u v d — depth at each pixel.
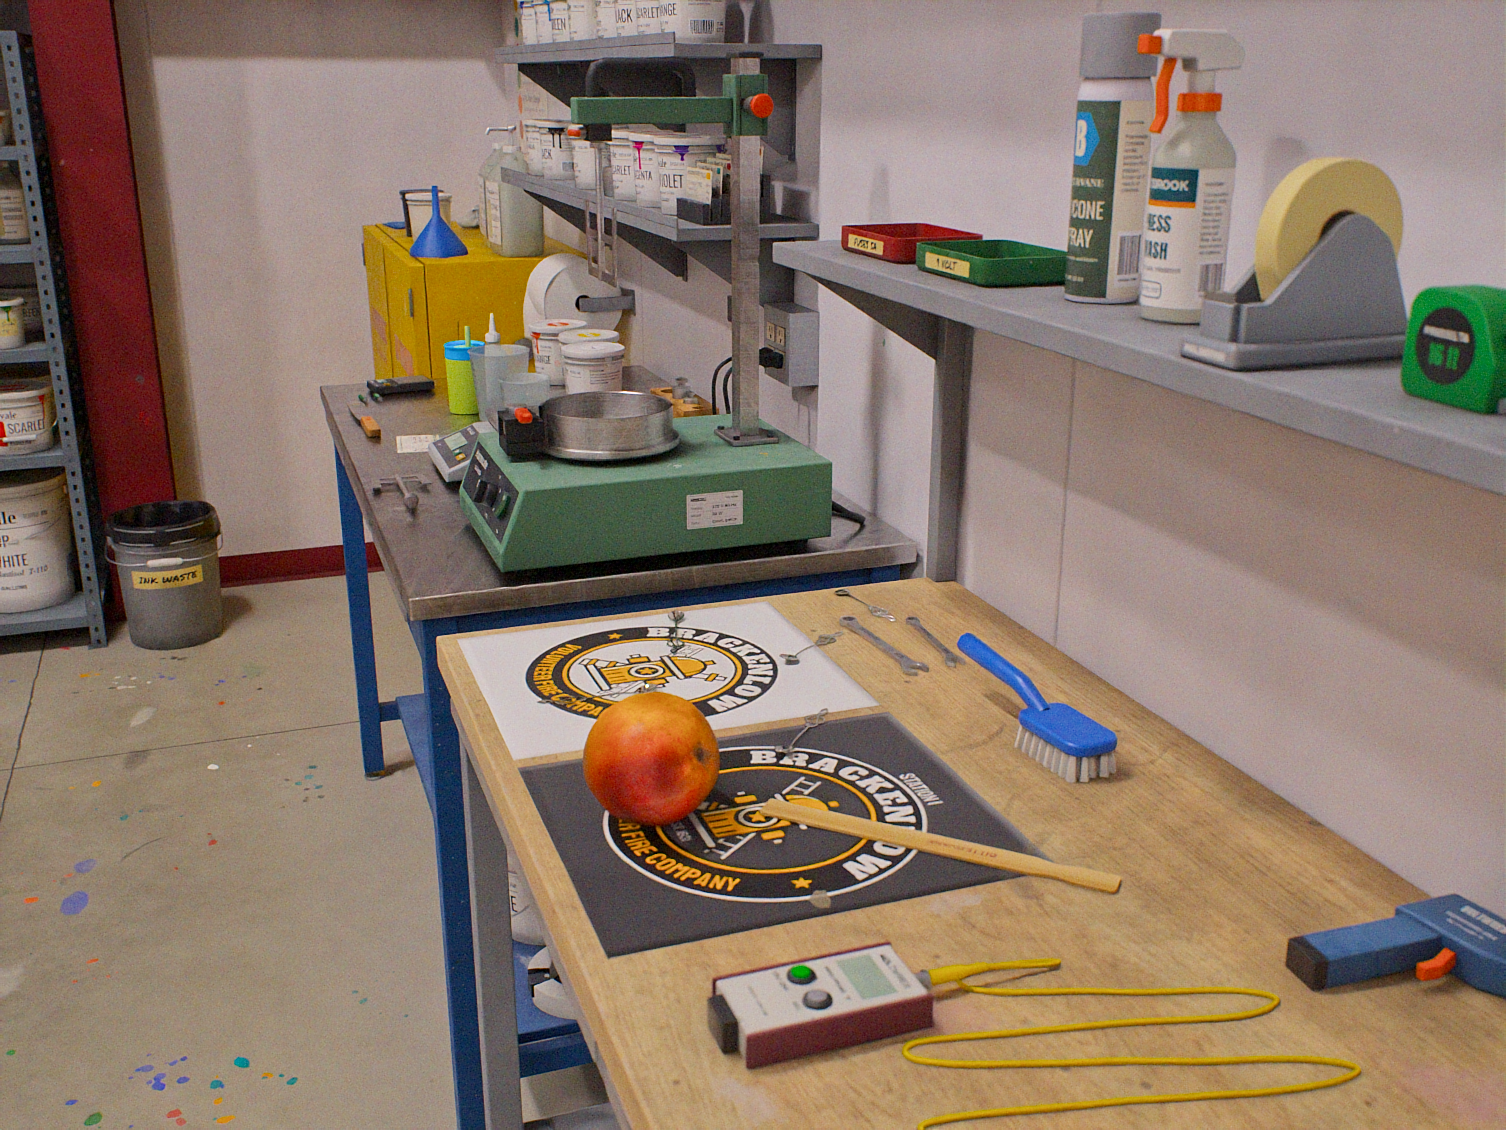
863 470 2.295
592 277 3.422
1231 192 1.188
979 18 1.812
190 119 4.323
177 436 4.575
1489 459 0.812
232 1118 2.315
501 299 3.677
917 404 2.091
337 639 4.282
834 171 2.277
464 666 1.721
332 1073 2.421
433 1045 2.491
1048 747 1.466
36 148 3.901
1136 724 1.568
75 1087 2.387
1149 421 1.568
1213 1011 1.087
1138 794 1.415
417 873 3.027
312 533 4.807
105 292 4.139
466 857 2.040
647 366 3.400
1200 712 1.538
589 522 1.957
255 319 4.550
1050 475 1.770
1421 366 0.930
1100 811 1.382
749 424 2.158
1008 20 1.749
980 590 1.971
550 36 3.229
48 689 3.933
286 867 3.050
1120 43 1.246
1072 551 1.742
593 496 1.948
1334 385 0.975
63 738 3.642
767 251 2.461
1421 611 1.233
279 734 3.665
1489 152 1.118
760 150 2.331
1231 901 1.232
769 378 2.647
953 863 1.290
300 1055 2.465
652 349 3.345
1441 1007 1.092
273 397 4.637
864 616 1.880
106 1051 2.475
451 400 2.907
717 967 1.140
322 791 3.374
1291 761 1.410
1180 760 1.485
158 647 4.195
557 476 1.974
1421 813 1.257
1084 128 1.284
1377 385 0.975
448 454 2.464
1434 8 1.152
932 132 1.960
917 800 1.401
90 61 3.947
